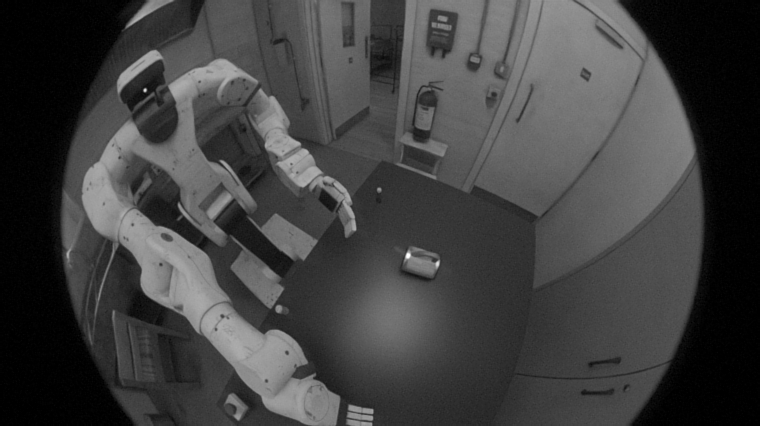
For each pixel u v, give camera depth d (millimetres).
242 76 314
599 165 753
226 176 456
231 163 1826
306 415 161
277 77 1632
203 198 403
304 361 240
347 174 1970
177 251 195
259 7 835
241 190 530
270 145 451
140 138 144
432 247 639
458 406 347
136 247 143
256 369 162
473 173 1616
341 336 472
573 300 444
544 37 490
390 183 800
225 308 215
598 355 203
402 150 1592
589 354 241
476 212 731
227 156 1730
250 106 481
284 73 1560
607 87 403
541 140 1046
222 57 998
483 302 530
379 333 482
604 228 643
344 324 492
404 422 327
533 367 455
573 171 1023
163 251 167
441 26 763
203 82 232
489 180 1595
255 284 929
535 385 378
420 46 967
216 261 1344
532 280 563
